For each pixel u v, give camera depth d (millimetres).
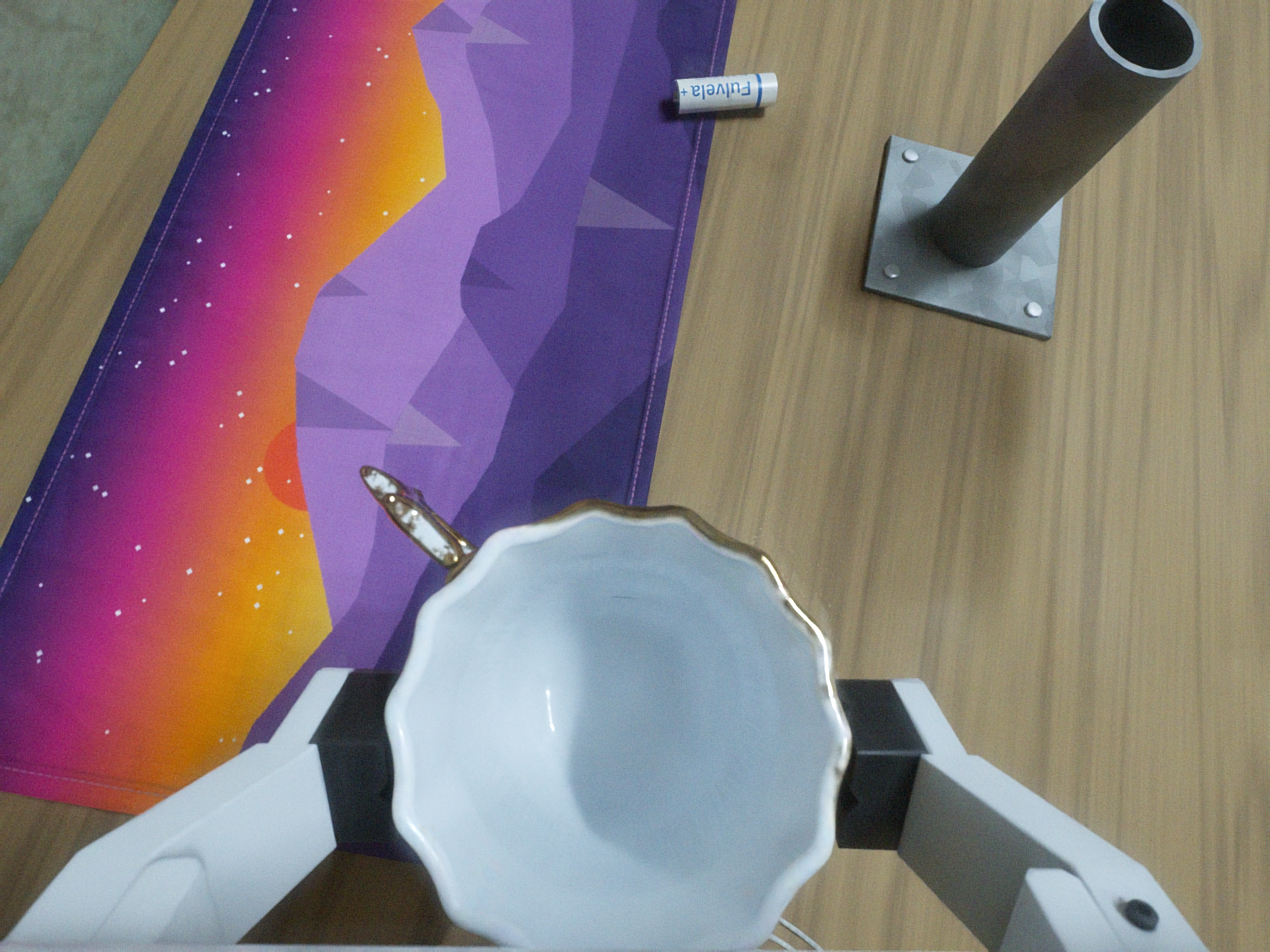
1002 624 274
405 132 314
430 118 317
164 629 245
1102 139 241
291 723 89
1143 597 282
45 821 227
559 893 95
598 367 288
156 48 319
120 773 231
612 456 278
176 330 277
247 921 82
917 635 270
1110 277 327
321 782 88
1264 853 257
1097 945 64
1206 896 251
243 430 268
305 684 244
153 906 65
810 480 285
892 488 287
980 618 274
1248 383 316
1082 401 306
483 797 105
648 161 321
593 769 144
